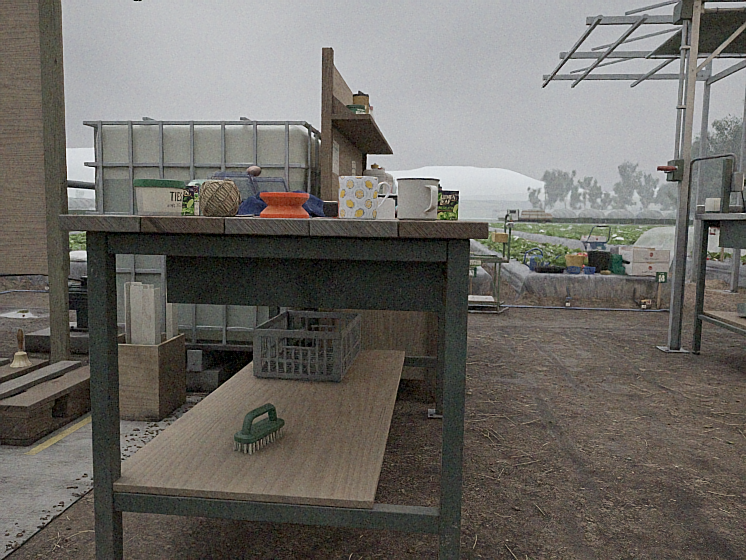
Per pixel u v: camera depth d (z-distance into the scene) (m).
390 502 1.674
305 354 2.289
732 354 3.650
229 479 1.222
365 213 1.170
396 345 2.586
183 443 1.409
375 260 1.203
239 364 2.965
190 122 2.543
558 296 5.551
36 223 2.671
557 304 5.505
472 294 5.631
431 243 1.082
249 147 2.551
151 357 2.253
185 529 1.513
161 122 2.557
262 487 1.188
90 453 1.969
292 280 1.225
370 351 2.412
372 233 1.046
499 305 5.381
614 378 3.050
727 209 3.267
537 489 1.773
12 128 2.641
